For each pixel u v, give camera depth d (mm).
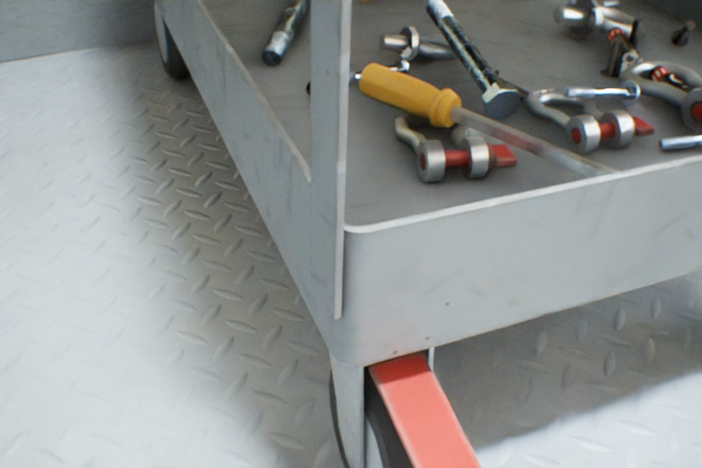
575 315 642
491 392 572
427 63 581
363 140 485
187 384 566
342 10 255
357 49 596
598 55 610
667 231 405
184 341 601
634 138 503
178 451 518
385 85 490
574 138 481
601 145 494
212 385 567
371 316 353
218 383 569
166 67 942
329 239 325
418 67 575
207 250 693
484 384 578
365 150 476
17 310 620
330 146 297
